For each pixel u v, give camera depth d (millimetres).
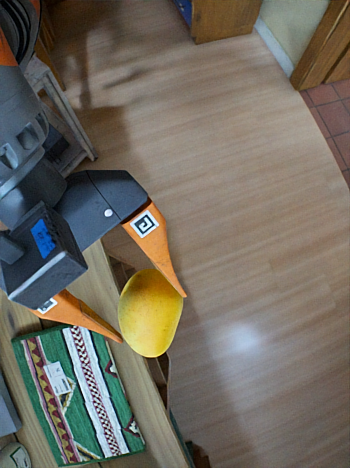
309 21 1212
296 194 1482
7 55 162
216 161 1516
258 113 1563
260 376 1331
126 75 1616
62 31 1694
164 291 315
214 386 1327
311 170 1504
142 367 579
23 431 552
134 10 1713
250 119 1557
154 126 1554
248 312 1386
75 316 274
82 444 528
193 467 1042
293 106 1571
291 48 1459
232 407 1306
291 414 1290
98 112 1575
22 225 168
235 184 1494
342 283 1400
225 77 1606
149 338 314
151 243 267
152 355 325
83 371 554
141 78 1610
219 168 1509
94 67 1631
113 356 584
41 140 188
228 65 1621
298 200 1476
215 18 1464
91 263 617
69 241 163
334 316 1372
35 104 184
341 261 1419
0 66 154
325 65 1376
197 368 1344
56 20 1716
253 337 1365
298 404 1299
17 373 576
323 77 1502
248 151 1524
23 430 553
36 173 198
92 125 1562
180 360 1352
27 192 195
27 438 549
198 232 1455
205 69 1616
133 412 562
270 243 1441
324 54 1269
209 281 1414
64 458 521
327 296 1390
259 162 1513
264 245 1440
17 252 152
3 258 149
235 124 1552
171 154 1525
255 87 1593
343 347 1343
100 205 228
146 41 1660
